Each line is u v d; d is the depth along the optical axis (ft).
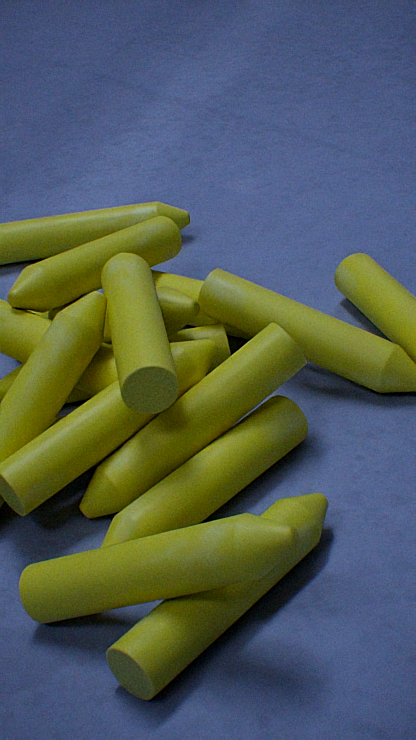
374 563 1.248
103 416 1.333
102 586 1.160
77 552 1.316
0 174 2.130
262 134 2.130
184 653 1.131
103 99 2.353
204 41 2.549
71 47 2.622
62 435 1.317
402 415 1.441
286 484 1.366
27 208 2.007
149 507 1.271
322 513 1.264
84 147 2.178
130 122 2.244
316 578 1.241
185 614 1.143
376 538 1.277
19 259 1.838
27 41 2.693
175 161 2.083
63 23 2.764
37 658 1.196
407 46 2.394
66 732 1.116
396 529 1.285
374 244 1.774
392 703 1.098
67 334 1.373
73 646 1.204
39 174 2.109
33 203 2.019
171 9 2.749
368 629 1.175
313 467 1.384
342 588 1.225
